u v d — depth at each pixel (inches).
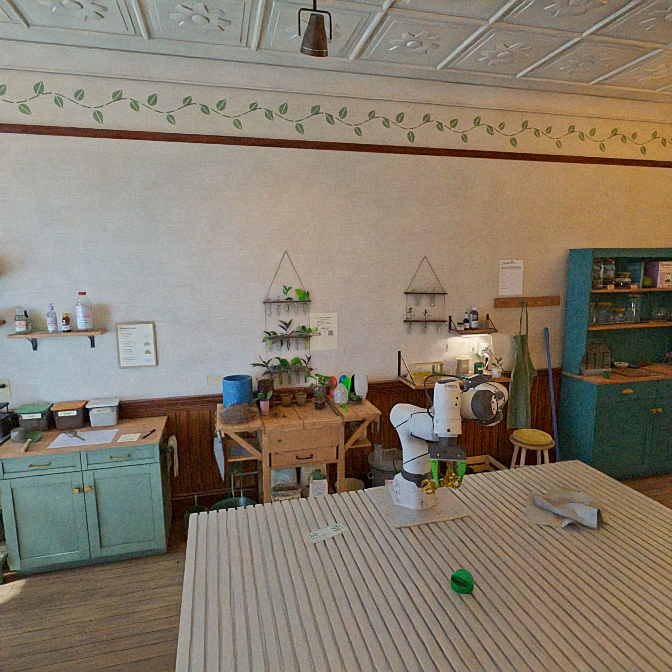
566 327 152.68
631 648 45.15
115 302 119.33
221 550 61.35
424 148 132.97
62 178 112.27
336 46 106.22
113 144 113.94
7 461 101.78
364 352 138.61
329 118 126.01
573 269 148.46
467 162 137.93
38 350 116.49
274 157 123.91
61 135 110.67
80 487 106.43
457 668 43.12
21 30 98.17
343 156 128.47
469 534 64.39
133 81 113.02
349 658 44.34
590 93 138.38
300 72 119.42
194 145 118.55
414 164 133.92
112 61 109.88
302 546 62.04
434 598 52.16
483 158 139.03
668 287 152.51
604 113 146.31
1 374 115.20
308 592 53.35
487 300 146.47
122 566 111.26
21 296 113.78
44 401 118.56
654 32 101.26
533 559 58.82
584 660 44.19
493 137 138.84
